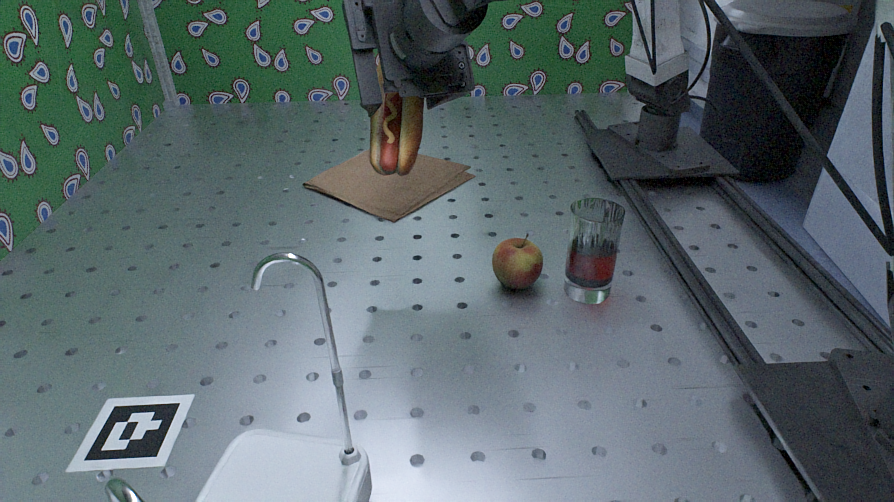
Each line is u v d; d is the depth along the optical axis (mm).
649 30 833
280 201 894
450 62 566
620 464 487
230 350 613
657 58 848
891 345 575
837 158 2155
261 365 593
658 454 509
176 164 1017
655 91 872
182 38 1215
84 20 974
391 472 484
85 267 749
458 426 523
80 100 954
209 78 1260
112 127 1047
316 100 1296
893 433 448
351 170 975
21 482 482
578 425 522
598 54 1269
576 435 513
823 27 2316
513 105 1252
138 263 755
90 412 544
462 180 942
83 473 488
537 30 1237
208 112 1243
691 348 605
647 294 683
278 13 1197
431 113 1217
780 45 2386
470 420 529
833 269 2137
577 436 512
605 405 541
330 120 1191
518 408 540
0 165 772
